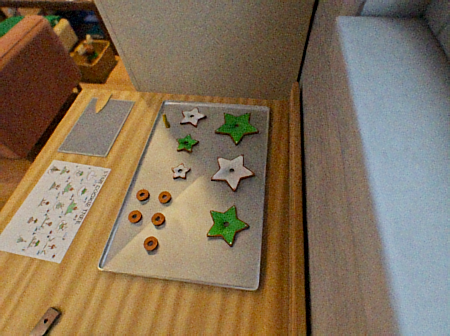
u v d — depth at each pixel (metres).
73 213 0.569
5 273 0.502
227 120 0.696
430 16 0.273
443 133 0.194
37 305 0.469
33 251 0.524
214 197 0.576
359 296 0.235
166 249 0.515
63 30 1.948
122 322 0.450
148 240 0.518
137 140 0.682
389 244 0.149
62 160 0.653
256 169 0.614
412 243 0.149
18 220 0.564
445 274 0.140
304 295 0.403
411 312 0.130
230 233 0.521
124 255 0.511
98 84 2.062
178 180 0.604
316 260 0.393
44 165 0.646
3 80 1.302
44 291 0.482
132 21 0.650
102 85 2.053
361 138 0.195
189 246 0.517
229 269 0.490
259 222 0.540
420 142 0.190
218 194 0.580
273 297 0.464
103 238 0.535
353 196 0.252
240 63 0.717
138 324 0.447
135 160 0.646
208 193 0.582
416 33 0.270
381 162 0.181
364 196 0.177
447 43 0.245
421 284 0.137
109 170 0.630
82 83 2.075
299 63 0.694
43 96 1.548
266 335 0.433
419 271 0.141
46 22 1.533
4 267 0.509
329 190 0.357
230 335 0.434
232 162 0.618
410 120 0.202
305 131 0.583
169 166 0.627
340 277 0.287
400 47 0.257
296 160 0.546
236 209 0.558
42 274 0.499
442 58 0.245
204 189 0.588
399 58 0.247
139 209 0.566
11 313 0.463
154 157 0.644
